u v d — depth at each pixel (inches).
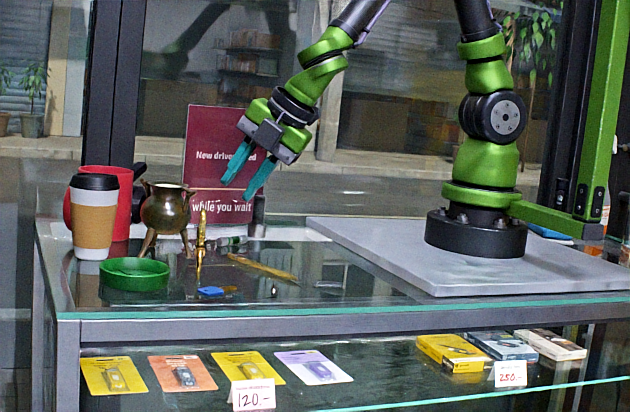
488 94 45.52
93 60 52.37
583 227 40.18
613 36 38.53
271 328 33.19
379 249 44.55
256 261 39.77
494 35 44.98
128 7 52.61
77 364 29.84
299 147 41.25
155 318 30.99
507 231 45.39
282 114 40.52
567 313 40.52
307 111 41.41
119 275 32.84
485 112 45.21
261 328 32.99
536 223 43.75
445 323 37.11
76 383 29.97
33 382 47.74
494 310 38.26
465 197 45.98
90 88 52.71
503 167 45.86
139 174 46.14
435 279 38.81
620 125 68.52
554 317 40.16
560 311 40.26
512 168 46.30
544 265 45.17
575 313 40.78
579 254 49.93
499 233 45.22
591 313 41.33
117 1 52.20
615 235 71.79
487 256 45.40
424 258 43.48
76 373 29.89
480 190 45.73
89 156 53.65
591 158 39.94
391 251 44.37
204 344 32.12
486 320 38.17
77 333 29.59
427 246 46.99
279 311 33.15
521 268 43.64
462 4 44.50
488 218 46.39
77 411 30.23
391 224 53.22
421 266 41.39
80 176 36.19
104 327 30.05
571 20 69.56
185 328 31.52
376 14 41.53
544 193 72.68
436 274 39.92
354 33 40.66
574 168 71.75
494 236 45.20
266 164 42.15
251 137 41.61
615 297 41.87
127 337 30.54
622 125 68.63
